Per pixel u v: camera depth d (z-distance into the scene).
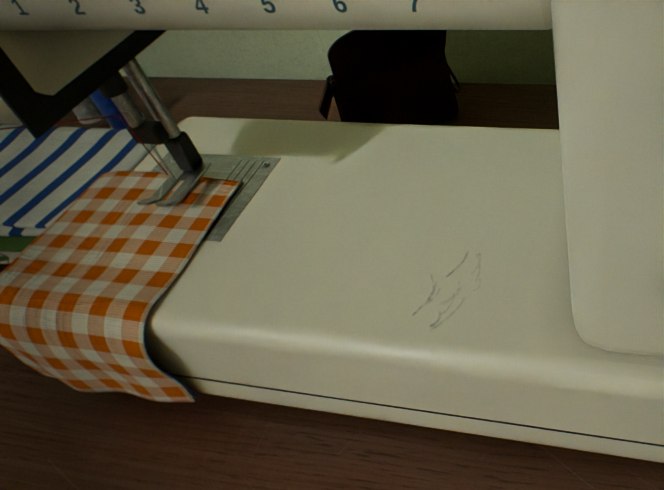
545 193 0.320
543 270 0.283
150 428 0.337
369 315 0.276
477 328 0.264
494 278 0.283
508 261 0.290
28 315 0.303
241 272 0.304
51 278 0.313
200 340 0.287
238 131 0.394
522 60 0.549
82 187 0.438
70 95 0.250
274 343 0.277
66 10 0.199
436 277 0.287
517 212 0.313
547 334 0.258
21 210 0.427
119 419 0.343
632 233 0.195
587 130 0.171
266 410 0.337
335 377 0.285
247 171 0.362
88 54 0.254
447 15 0.173
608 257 0.206
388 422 0.323
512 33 0.532
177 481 0.313
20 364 0.379
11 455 0.334
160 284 0.301
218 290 0.297
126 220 0.340
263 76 0.625
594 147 0.174
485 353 0.256
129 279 0.306
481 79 0.573
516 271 0.285
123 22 0.199
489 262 0.290
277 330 0.277
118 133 0.483
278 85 0.586
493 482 0.295
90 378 0.324
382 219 0.320
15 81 0.228
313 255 0.307
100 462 0.325
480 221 0.311
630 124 0.165
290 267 0.303
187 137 0.340
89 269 0.315
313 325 0.275
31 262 0.324
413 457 0.308
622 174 0.178
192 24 0.195
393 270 0.294
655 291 0.213
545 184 0.325
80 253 0.324
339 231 0.317
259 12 0.185
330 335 0.271
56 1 0.196
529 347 0.255
